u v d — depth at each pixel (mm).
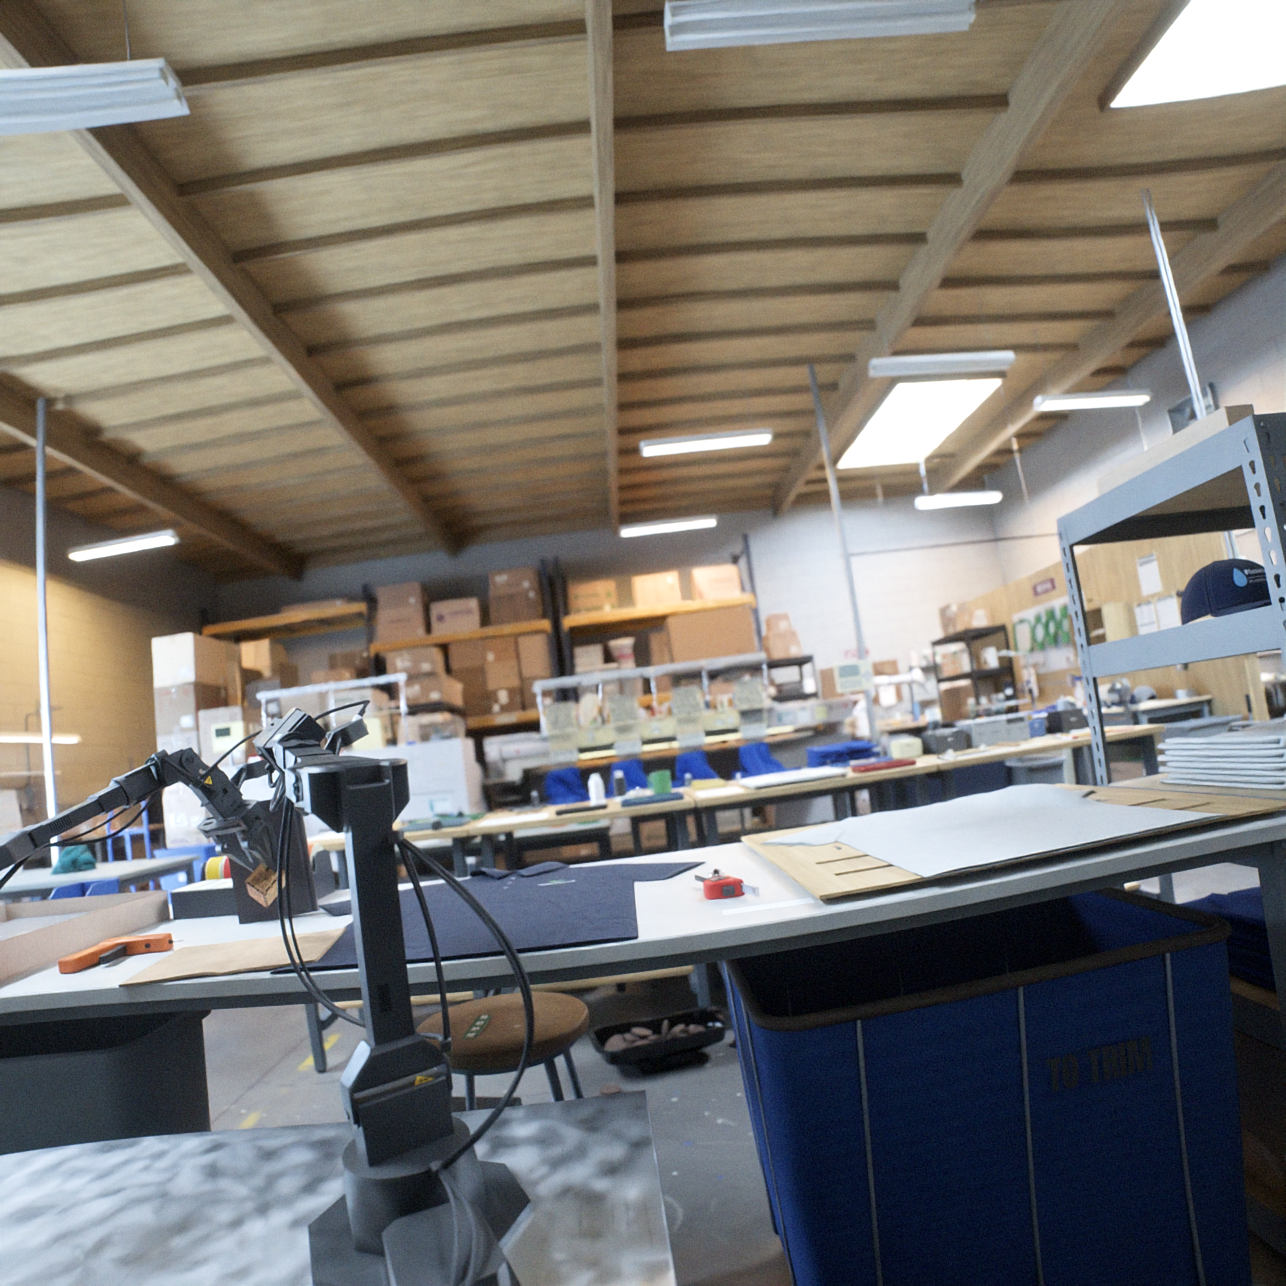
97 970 1007
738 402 7681
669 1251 571
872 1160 987
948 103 3759
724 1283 1358
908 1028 998
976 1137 990
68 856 3519
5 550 6621
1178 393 6870
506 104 3537
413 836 2723
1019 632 7002
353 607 9666
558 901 1224
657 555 10991
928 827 1292
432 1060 665
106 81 2392
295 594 10885
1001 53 3515
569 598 10921
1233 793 1216
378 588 9815
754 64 3461
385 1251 546
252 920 1304
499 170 4004
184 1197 712
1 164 3400
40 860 6613
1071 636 5806
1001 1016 1000
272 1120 2289
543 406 7221
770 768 5667
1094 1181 991
